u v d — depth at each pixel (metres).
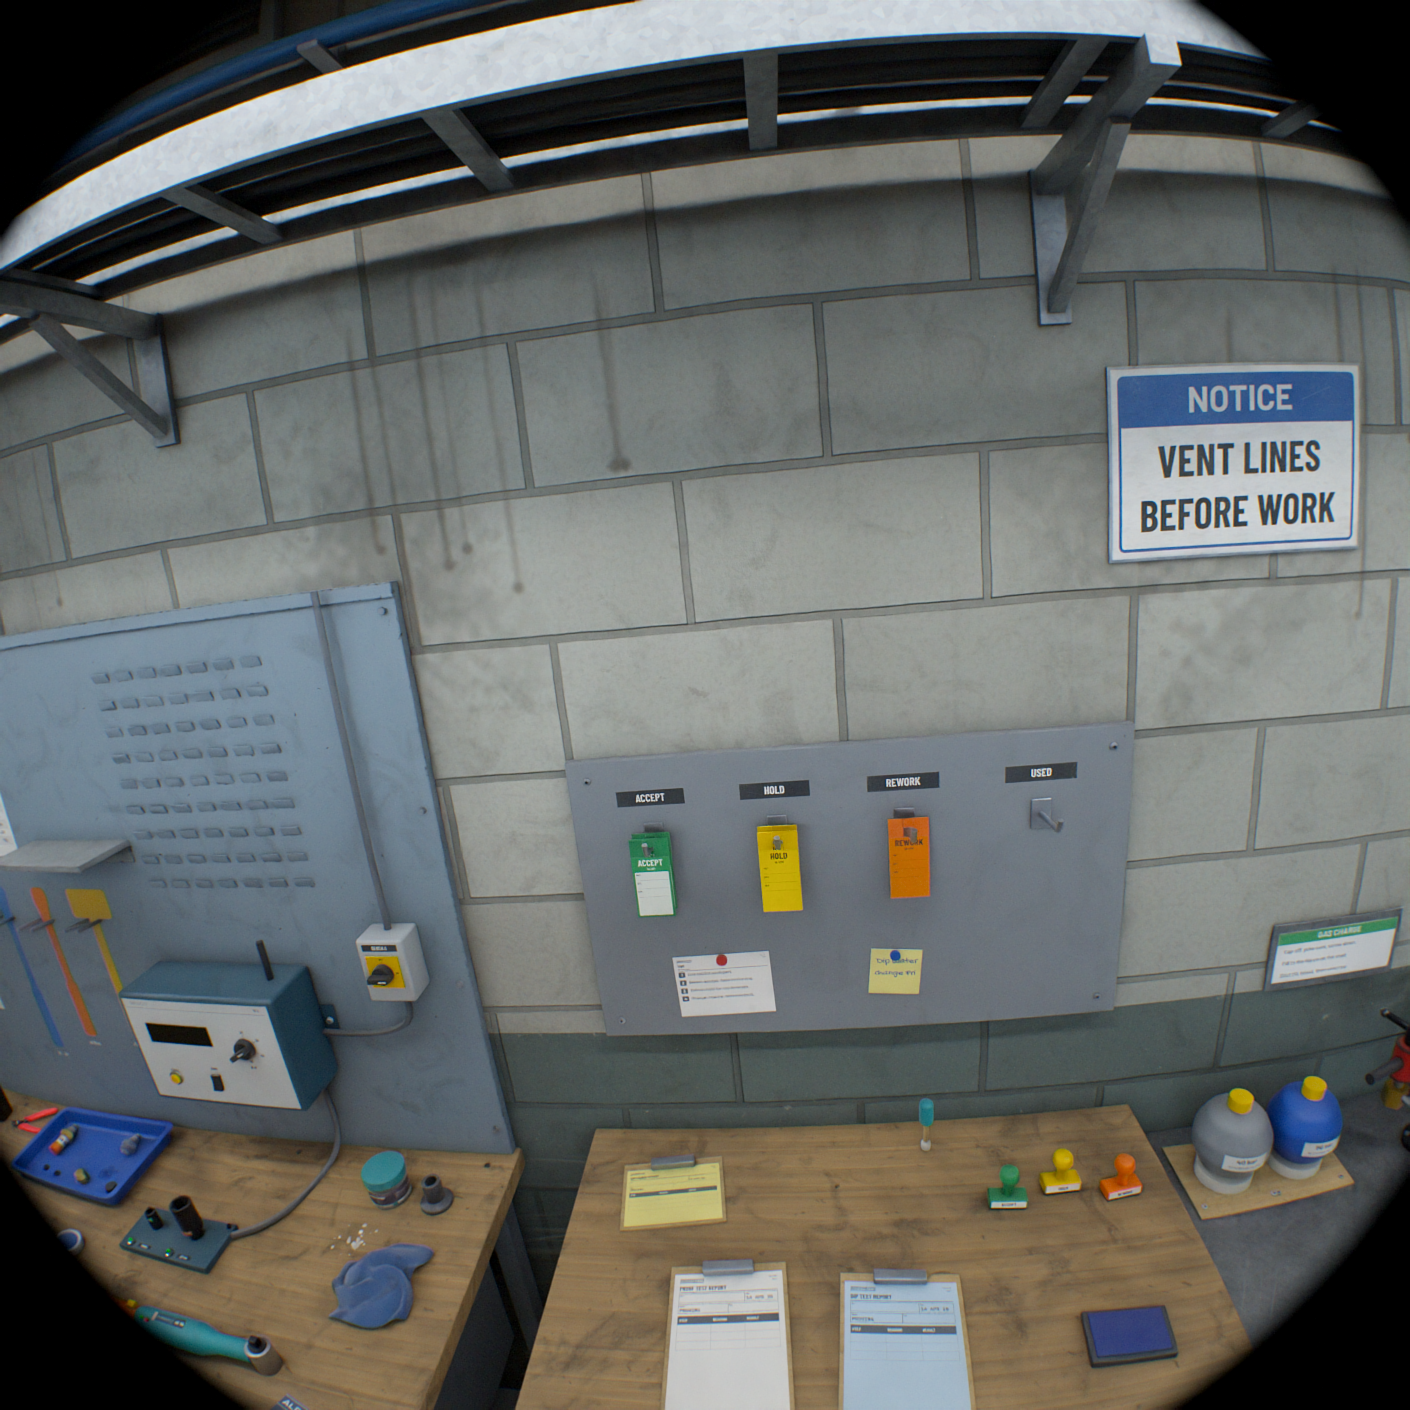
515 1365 1.427
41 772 1.136
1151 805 1.014
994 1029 1.120
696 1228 1.015
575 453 0.962
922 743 0.997
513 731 1.064
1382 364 0.842
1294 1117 0.972
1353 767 0.975
